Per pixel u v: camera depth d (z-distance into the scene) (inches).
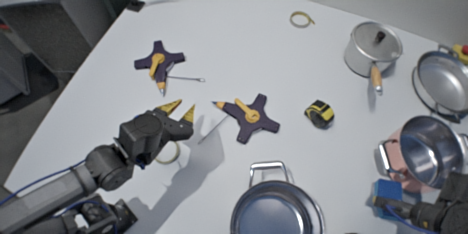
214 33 36.70
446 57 32.43
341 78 33.37
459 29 33.03
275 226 25.42
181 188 27.16
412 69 34.22
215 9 38.88
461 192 13.71
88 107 31.42
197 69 33.93
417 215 16.68
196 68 34.00
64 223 17.85
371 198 26.66
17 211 13.05
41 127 30.18
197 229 25.39
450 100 31.93
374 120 30.71
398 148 24.90
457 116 28.41
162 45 34.73
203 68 34.00
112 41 36.17
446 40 35.64
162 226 25.48
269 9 38.91
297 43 35.94
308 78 33.34
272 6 39.21
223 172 27.93
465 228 11.33
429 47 36.15
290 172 27.94
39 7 42.78
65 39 51.25
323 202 26.54
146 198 26.68
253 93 32.33
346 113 31.12
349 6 38.01
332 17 38.32
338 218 25.82
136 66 33.16
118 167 16.97
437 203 15.44
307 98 32.02
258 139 29.61
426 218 15.53
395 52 30.07
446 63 32.99
